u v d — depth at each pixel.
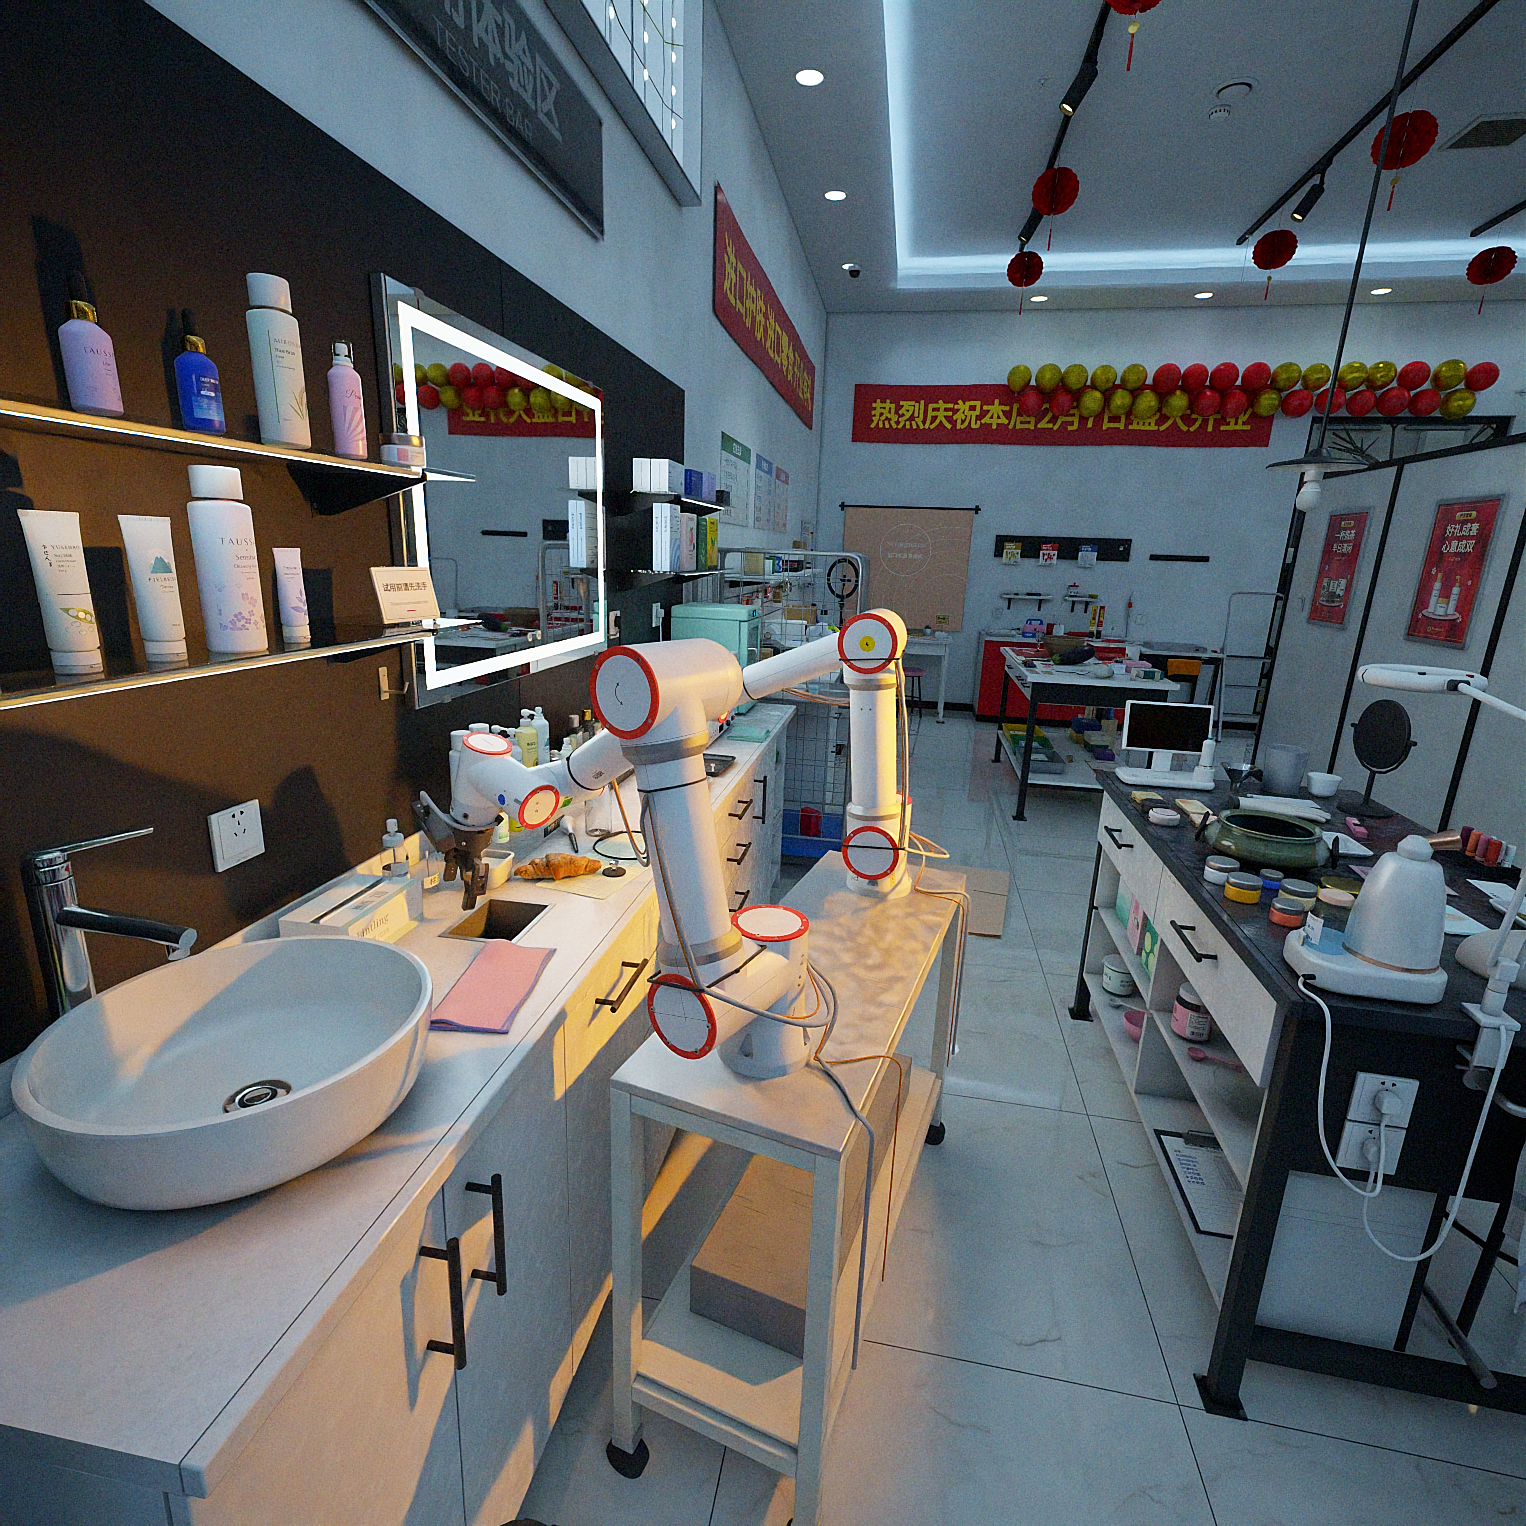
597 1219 1.461
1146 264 6.518
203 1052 0.995
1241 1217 1.441
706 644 1.078
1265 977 1.354
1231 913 1.570
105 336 0.763
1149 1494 1.363
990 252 6.378
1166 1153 1.878
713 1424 1.242
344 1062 0.991
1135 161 4.872
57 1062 0.857
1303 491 2.127
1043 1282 1.742
